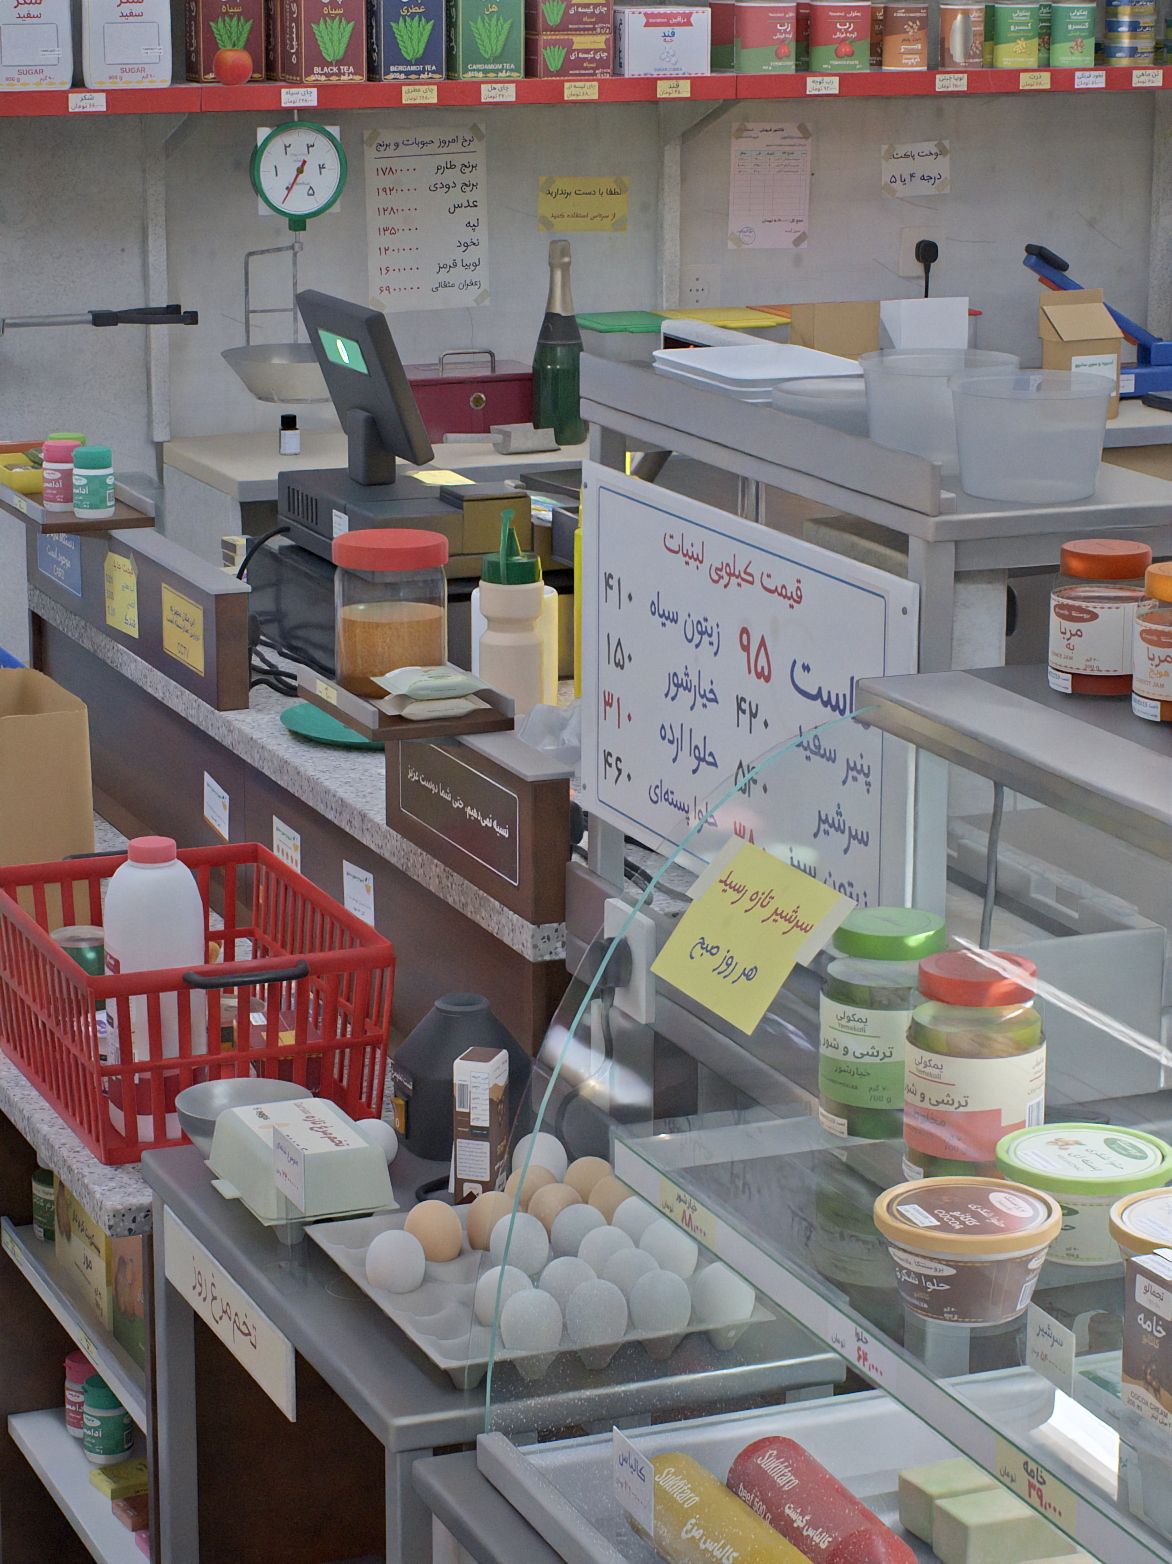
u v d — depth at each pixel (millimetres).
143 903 3279
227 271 6248
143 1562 3463
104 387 6194
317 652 4274
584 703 3190
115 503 4483
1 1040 3589
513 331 6457
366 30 6038
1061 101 6750
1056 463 2827
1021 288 6801
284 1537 3311
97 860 3606
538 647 3942
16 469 4584
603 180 6457
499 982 3392
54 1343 3789
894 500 2647
